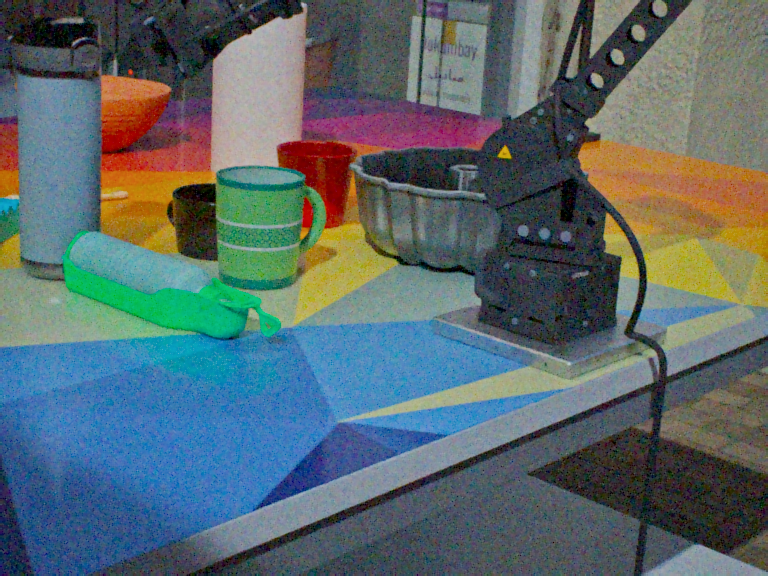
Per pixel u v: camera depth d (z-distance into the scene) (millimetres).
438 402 1090
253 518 888
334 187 1583
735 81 3429
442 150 1618
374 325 1268
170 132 2128
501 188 1193
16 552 814
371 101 2541
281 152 1580
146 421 1017
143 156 1941
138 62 1265
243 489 915
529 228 1197
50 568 798
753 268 1545
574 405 1150
